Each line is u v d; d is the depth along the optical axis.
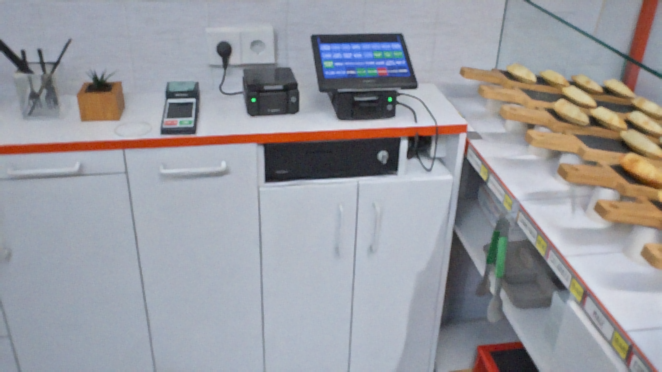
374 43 1.620
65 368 1.743
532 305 1.488
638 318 1.036
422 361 1.950
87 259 1.592
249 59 1.671
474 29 1.773
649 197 1.190
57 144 1.435
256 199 1.588
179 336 1.754
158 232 1.588
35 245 1.550
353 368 1.918
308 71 1.754
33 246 1.551
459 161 1.631
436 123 1.572
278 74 1.609
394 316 1.845
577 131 1.480
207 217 1.590
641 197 1.181
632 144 1.389
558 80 1.734
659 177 1.224
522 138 1.623
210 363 1.818
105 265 1.609
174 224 1.584
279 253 1.676
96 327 1.695
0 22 1.568
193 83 1.613
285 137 1.517
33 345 1.689
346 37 1.626
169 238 1.601
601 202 1.123
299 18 1.681
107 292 1.648
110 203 1.529
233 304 1.731
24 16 1.571
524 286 1.565
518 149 1.567
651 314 1.045
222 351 1.804
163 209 1.560
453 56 1.802
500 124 1.695
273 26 1.680
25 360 1.708
